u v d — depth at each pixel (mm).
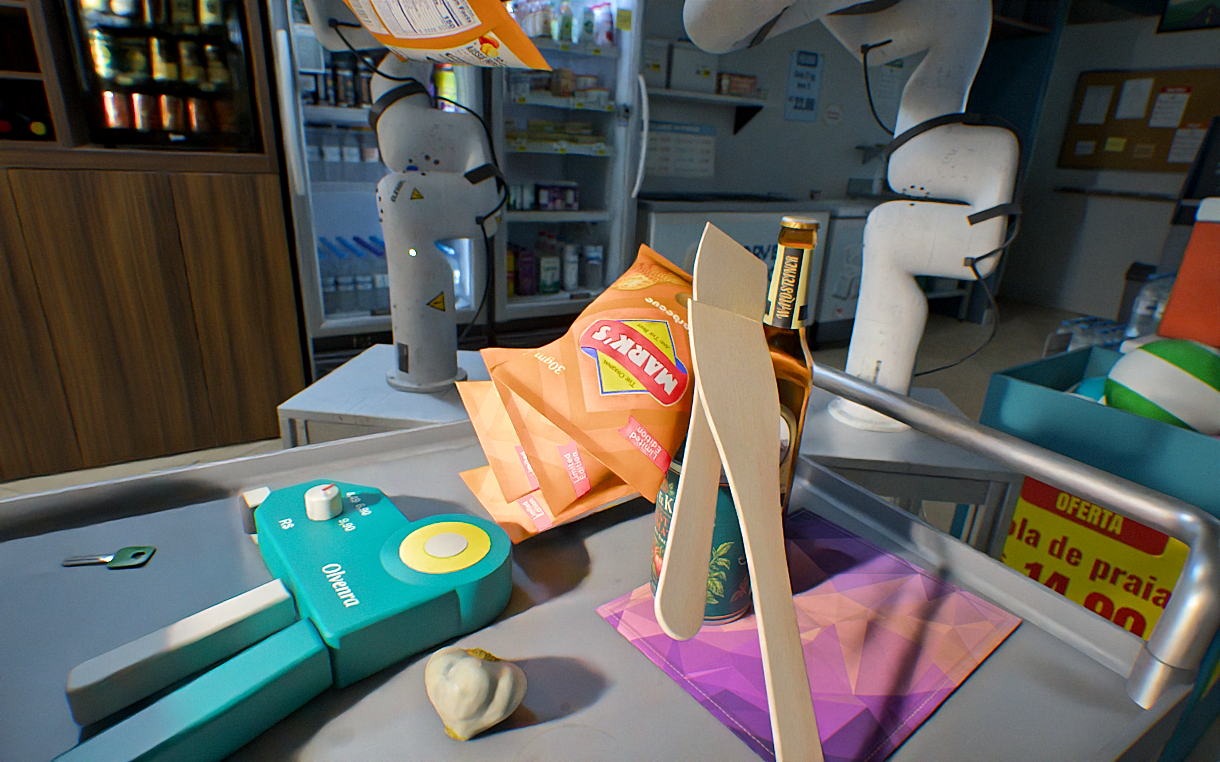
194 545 451
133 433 2289
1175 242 4445
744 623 403
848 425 967
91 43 2011
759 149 4131
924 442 924
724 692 351
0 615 380
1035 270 5855
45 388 2119
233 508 497
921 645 392
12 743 303
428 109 976
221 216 2217
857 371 959
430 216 931
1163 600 1148
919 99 890
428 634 366
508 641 381
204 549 448
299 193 2240
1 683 335
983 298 4914
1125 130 5133
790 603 323
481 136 985
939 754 323
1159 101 4928
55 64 1898
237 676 306
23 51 2080
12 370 2061
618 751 316
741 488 348
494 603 391
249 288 2330
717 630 395
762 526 341
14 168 1929
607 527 499
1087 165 5385
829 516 531
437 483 548
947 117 872
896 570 463
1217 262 1521
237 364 2390
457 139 974
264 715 306
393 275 964
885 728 334
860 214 3798
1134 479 1155
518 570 444
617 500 489
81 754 264
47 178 1958
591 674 360
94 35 2008
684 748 319
